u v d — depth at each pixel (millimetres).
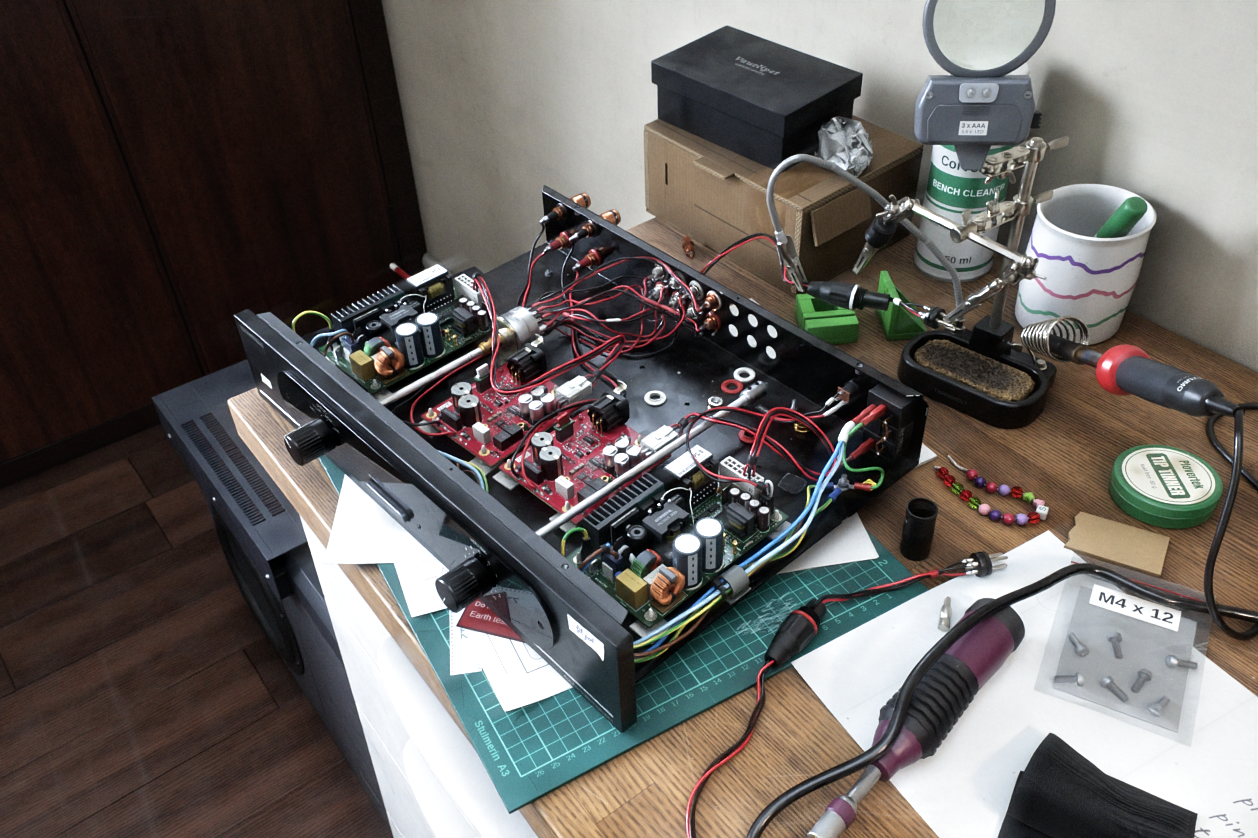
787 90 987
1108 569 743
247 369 1526
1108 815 617
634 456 792
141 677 1667
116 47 1727
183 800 1518
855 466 812
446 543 749
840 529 794
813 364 845
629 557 723
